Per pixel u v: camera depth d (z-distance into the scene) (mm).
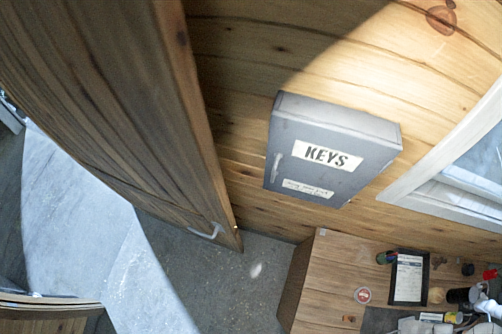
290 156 488
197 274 1642
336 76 356
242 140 636
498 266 859
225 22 327
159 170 514
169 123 279
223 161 796
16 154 2289
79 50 208
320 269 998
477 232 632
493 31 150
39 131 2506
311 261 1021
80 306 1159
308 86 398
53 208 1883
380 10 228
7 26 181
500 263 874
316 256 1033
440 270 929
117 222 1848
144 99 248
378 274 963
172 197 753
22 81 363
